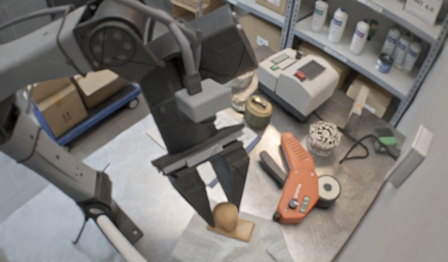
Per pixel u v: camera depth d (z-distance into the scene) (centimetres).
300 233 58.0
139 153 69.4
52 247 50.4
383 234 36.9
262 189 65.0
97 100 174.8
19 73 22.8
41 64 22.8
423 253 18.9
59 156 39.2
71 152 170.2
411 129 87.9
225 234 36.3
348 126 76.4
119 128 186.0
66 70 24.2
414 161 44.6
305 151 68.5
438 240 17.8
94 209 46.3
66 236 52.9
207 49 26.5
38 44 22.3
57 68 23.7
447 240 16.1
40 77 23.9
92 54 23.0
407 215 32.0
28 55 22.0
